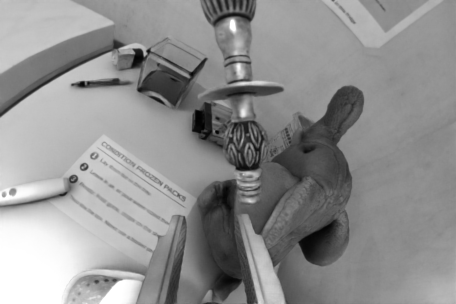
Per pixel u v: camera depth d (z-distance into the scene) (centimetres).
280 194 17.6
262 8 29.3
